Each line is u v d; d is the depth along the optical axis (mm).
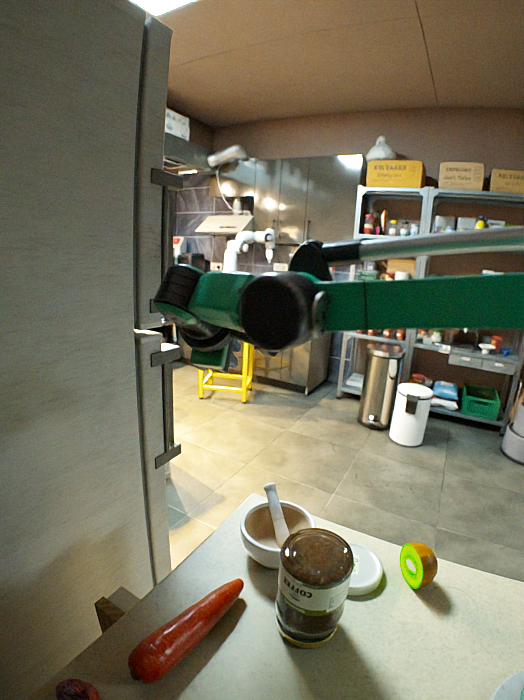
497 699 231
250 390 3628
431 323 210
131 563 689
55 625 527
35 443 476
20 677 460
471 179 2676
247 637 343
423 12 1698
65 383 508
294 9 1827
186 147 3329
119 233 548
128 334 602
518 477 2263
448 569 439
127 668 293
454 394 3056
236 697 278
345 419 3096
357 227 3138
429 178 3162
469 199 2997
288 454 2487
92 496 581
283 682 295
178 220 4626
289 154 3757
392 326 223
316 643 329
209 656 317
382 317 225
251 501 572
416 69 2378
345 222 3296
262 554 414
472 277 194
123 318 587
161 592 389
